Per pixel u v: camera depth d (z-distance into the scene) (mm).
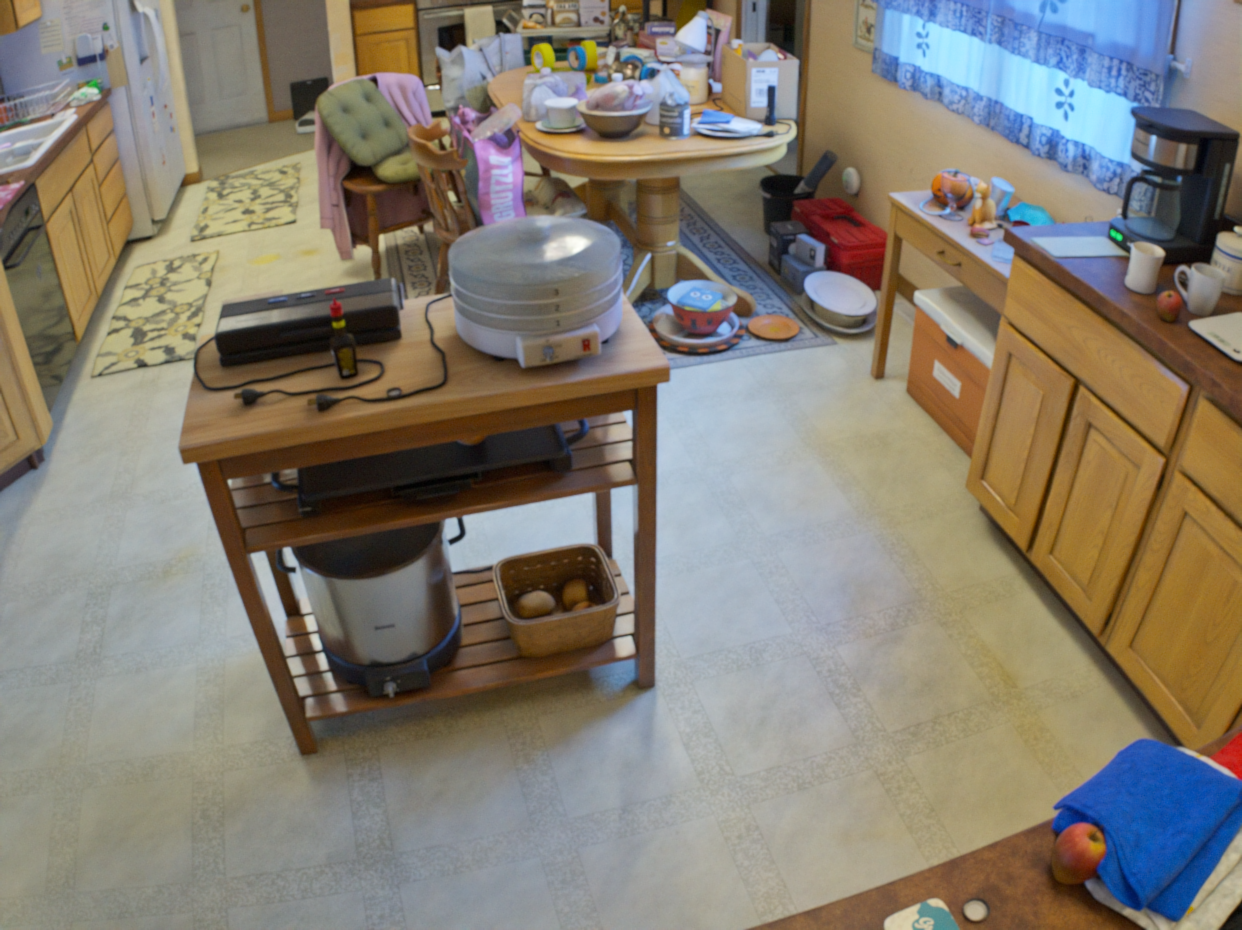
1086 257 2122
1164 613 1913
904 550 2657
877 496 2865
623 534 2741
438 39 6146
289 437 1612
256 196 5259
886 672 2283
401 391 1679
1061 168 2750
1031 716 2136
